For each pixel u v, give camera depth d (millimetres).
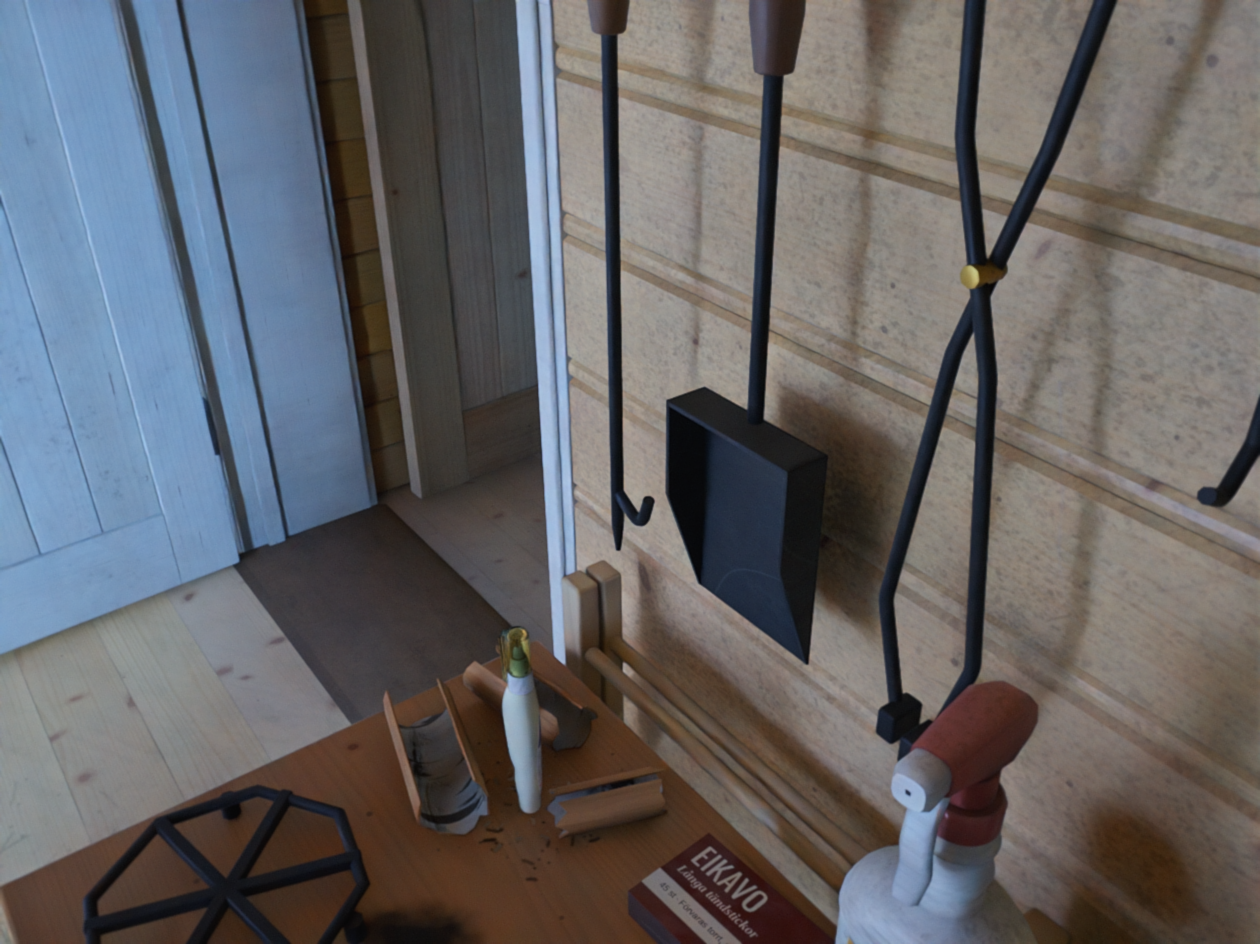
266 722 1614
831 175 559
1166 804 513
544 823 687
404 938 618
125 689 1676
